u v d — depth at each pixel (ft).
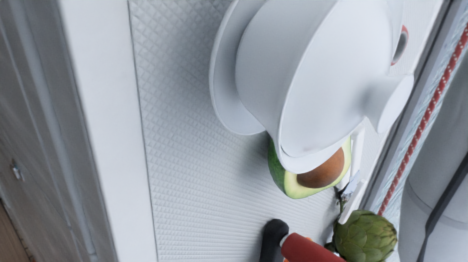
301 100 0.454
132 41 0.483
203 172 0.754
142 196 0.653
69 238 0.975
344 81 0.456
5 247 3.731
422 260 6.237
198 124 0.665
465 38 1.546
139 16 0.468
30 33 0.519
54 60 0.486
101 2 0.427
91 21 0.429
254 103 0.524
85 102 0.476
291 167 0.548
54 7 0.411
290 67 0.418
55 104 0.574
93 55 0.452
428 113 1.787
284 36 0.457
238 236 1.049
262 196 1.037
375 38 0.466
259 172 0.948
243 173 0.885
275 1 0.504
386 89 0.465
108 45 0.460
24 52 0.536
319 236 1.787
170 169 0.668
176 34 0.527
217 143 0.740
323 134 0.507
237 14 0.525
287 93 0.419
